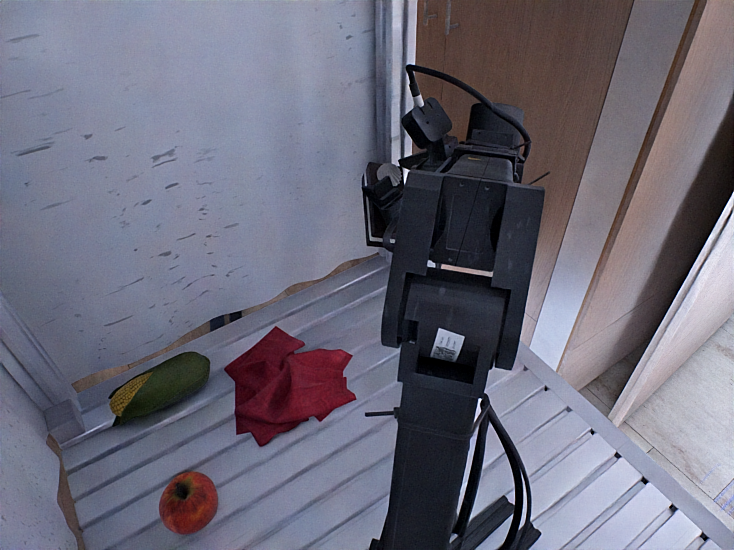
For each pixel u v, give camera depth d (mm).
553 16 995
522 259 308
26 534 487
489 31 1147
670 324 1220
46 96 520
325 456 678
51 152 555
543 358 1468
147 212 669
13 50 482
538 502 629
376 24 676
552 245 1257
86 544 599
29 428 620
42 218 592
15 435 579
